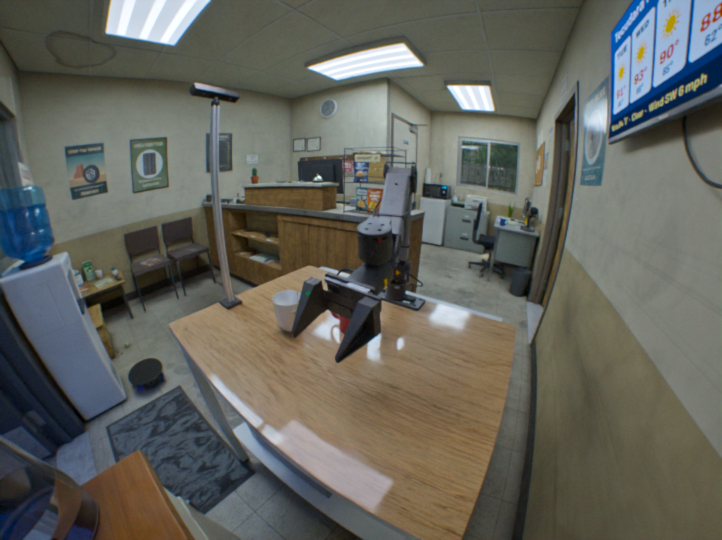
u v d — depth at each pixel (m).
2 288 0.476
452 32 1.396
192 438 0.961
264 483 0.822
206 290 2.631
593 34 0.630
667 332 0.296
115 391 0.988
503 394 0.423
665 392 0.253
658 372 0.291
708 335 0.191
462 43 1.539
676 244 0.306
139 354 1.481
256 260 2.544
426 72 2.358
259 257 2.629
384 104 2.813
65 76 1.043
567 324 1.031
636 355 0.389
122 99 1.583
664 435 0.216
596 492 0.312
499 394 0.425
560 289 1.318
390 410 0.417
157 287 2.552
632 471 0.248
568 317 1.044
